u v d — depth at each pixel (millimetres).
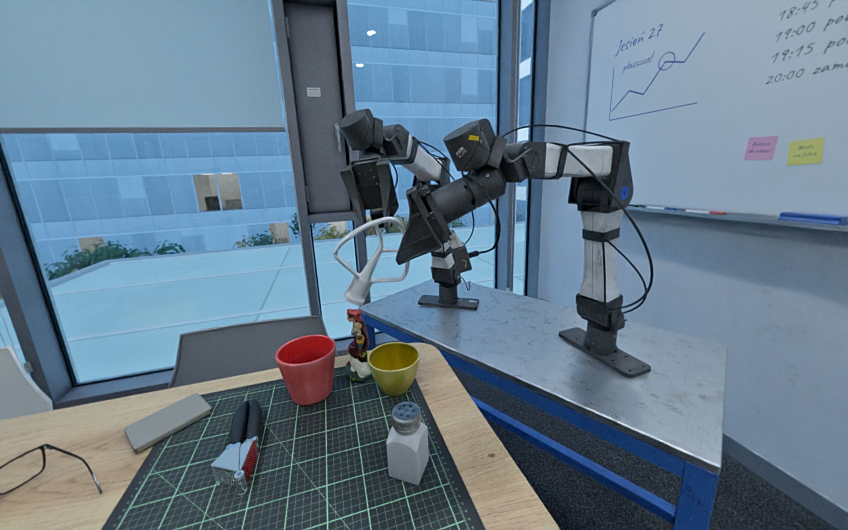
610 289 678
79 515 413
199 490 437
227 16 1499
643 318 1579
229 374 810
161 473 465
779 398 1115
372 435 517
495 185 478
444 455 475
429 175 844
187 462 482
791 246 1047
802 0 961
